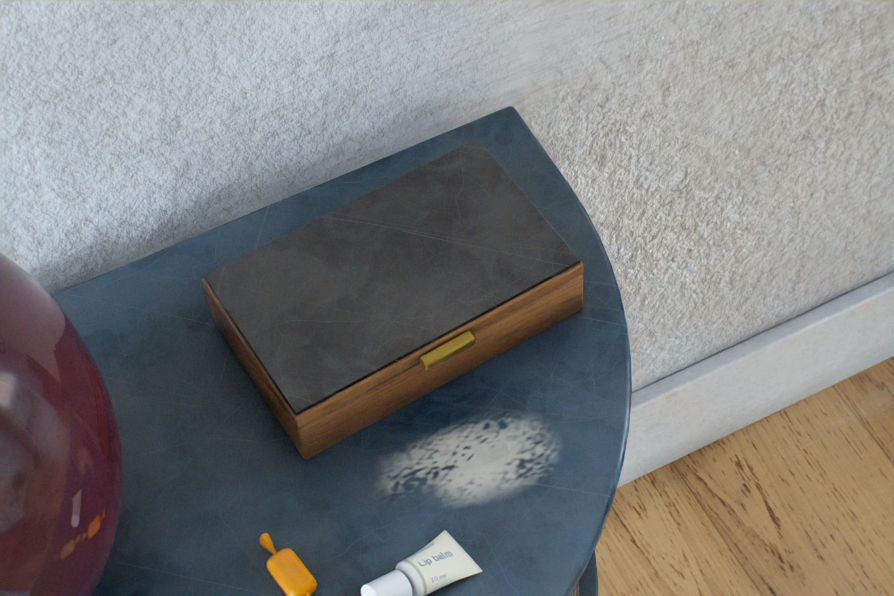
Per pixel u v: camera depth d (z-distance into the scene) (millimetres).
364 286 960
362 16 1034
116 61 969
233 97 1035
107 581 913
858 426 1686
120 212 1064
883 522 1623
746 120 1315
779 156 1377
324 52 1042
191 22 973
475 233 977
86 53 954
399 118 1122
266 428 965
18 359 733
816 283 1572
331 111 1085
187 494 942
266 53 1020
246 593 905
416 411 966
